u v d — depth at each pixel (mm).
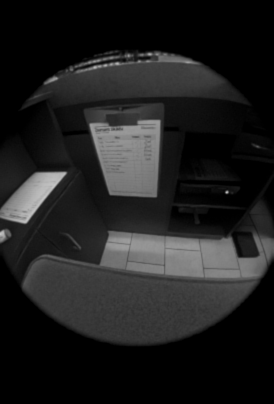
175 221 811
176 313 134
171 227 783
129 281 168
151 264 725
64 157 426
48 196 349
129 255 771
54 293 153
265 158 362
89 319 133
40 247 303
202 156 779
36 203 330
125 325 128
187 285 160
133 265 728
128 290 158
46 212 332
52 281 166
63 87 304
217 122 321
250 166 520
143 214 658
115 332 122
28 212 308
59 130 369
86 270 184
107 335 119
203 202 576
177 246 789
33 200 340
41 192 363
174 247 786
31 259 273
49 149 410
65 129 395
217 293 145
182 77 264
